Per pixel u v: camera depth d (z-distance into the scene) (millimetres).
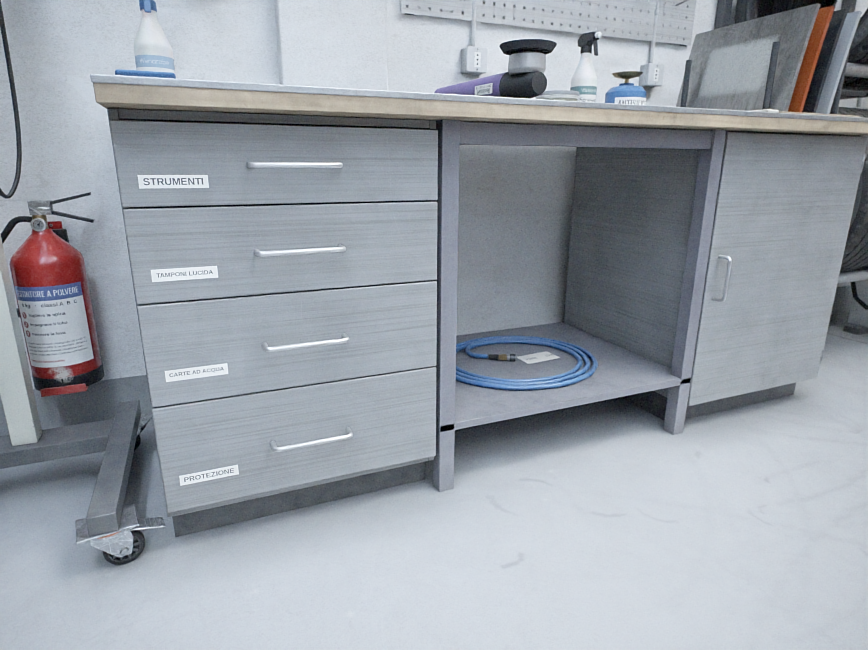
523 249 2092
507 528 1209
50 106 1419
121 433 1331
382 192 1097
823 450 1545
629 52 2055
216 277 1014
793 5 2191
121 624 954
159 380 1022
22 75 1381
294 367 1118
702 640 926
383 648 909
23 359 1253
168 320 1001
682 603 1004
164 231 962
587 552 1135
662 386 1556
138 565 1094
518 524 1223
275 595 1019
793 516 1254
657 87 2144
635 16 2007
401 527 1211
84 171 1483
